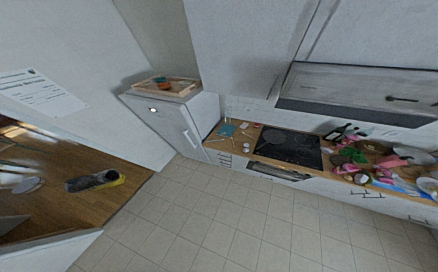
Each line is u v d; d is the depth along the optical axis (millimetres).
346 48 413
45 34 586
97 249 1194
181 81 867
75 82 729
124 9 765
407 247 1179
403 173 888
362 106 459
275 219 1355
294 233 1265
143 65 1042
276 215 1382
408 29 340
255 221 1344
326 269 1082
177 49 889
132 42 911
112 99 931
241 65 576
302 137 1161
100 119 910
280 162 968
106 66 829
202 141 1202
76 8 637
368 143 1061
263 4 384
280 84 599
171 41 851
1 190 1624
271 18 406
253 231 1281
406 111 432
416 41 354
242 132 1216
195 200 1507
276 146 1083
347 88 426
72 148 2147
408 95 389
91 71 773
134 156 1305
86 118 836
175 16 713
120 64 895
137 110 909
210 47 548
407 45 366
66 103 727
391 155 878
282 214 1389
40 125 669
